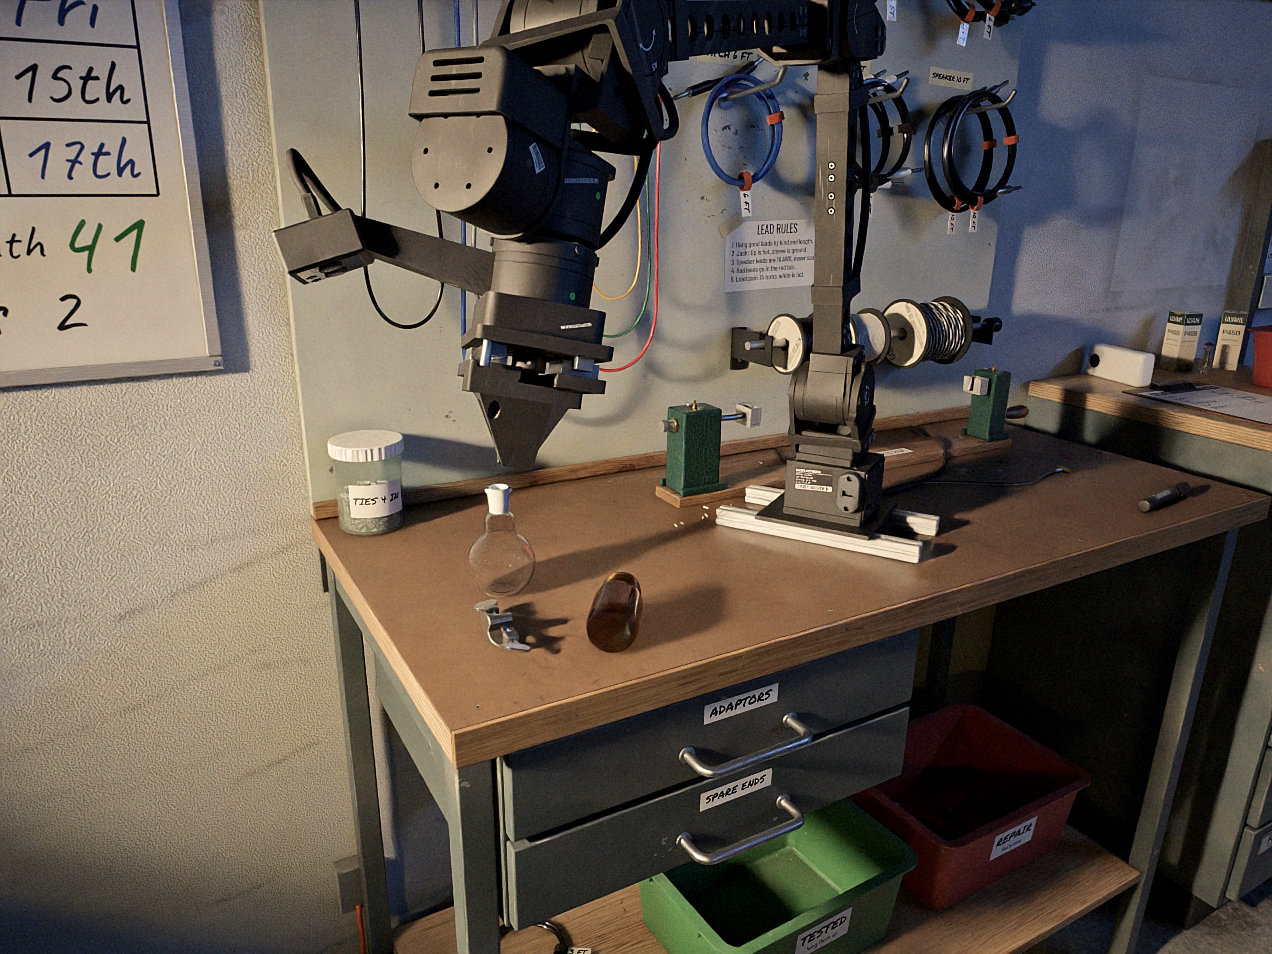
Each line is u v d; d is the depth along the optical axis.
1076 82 1.615
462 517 1.131
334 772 1.258
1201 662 1.351
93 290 0.946
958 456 1.425
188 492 1.060
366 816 1.240
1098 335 1.855
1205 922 1.673
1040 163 1.626
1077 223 1.724
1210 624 1.330
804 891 1.425
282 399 1.084
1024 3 1.344
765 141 1.294
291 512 1.127
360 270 1.064
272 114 0.972
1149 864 1.465
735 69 1.237
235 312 1.031
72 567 1.019
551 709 0.725
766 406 1.432
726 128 1.256
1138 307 1.898
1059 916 1.383
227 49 0.954
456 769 0.696
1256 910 1.701
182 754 1.143
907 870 1.269
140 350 0.984
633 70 0.447
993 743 1.635
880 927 1.317
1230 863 1.558
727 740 0.846
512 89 0.402
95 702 1.072
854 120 0.895
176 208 0.963
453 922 1.359
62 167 0.902
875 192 1.422
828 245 0.940
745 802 0.883
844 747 0.937
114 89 0.906
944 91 1.435
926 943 1.331
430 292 1.113
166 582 1.075
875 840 1.353
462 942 0.797
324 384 1.080
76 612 1.034
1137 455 1.597
